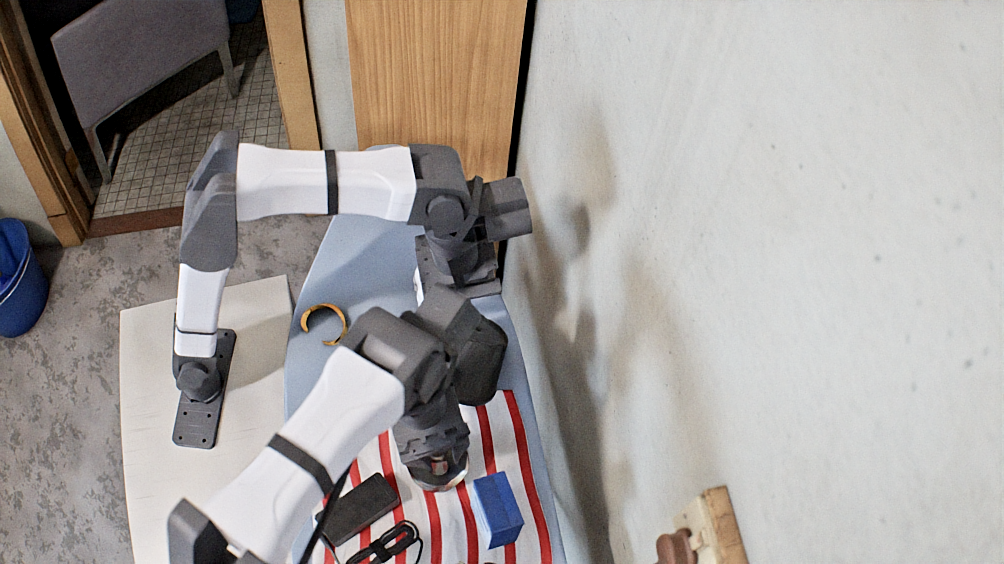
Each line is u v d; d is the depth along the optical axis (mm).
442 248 751
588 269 929
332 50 1673
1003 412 244
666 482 700
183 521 399
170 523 399
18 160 1627
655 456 729
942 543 282
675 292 639
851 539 371
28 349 1730
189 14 2017
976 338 265
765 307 474
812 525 419
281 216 2150
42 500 1459
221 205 579
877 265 343
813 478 419
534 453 872
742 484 525
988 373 256
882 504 341
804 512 430
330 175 625
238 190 587
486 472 849
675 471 672
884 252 335
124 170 2212
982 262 258
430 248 789
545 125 1090
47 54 1969
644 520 779
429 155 685
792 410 445
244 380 933
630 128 712
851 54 337
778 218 445
